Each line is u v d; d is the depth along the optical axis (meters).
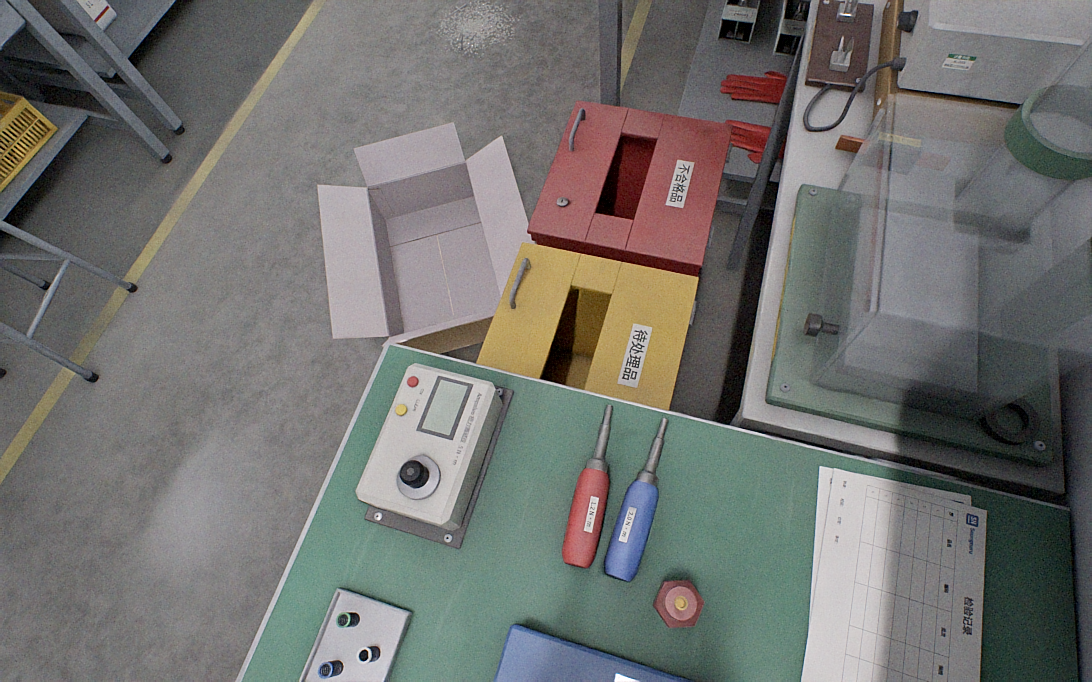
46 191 1.938
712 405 1.458
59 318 1.716
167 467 1.493
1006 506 0.560
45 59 1.916
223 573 1.370
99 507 1.461
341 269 1.467
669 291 1.050
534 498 0.597
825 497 0.575
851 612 0.530
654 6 2.101
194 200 1.872
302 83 2.068
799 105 0.794
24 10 1.460
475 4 2.180
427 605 0.561
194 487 1.465
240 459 1.488
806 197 0.704
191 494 1.458
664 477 0.596
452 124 1.599
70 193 1.927
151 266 1.772
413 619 0.557
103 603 1.361
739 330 1.538
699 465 0.599
